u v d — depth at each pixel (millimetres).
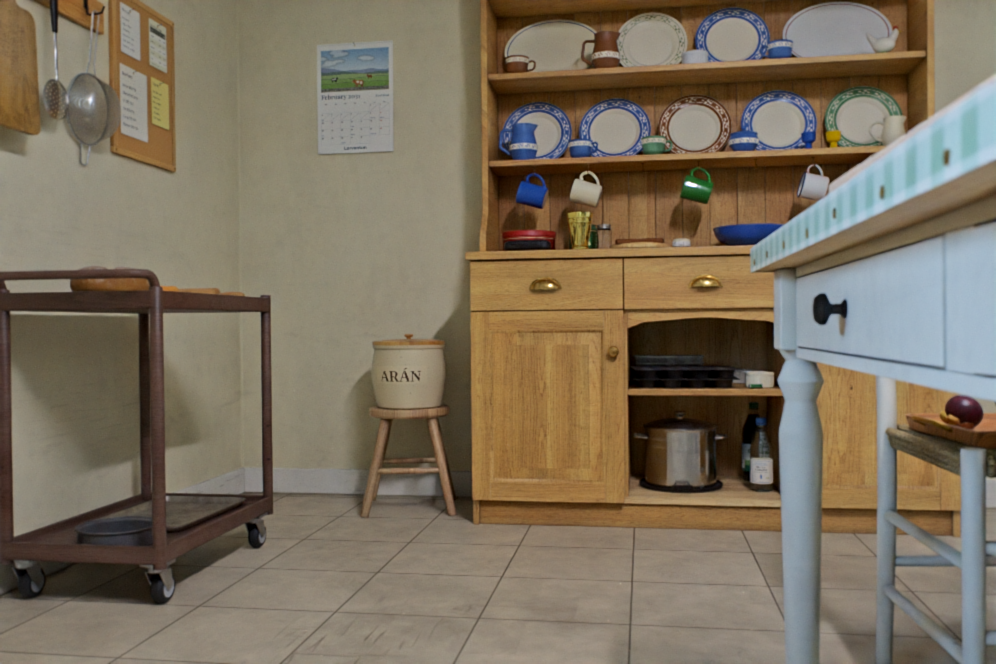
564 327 2861
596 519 2886
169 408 3022
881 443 1668
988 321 553
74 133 2493
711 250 2770
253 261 3546
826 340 1042
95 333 2617
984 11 3111
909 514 2735
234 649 1820
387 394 3112
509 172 3271
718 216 3228
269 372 2661
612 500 2843
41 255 2384
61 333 2464
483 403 2905
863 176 663
